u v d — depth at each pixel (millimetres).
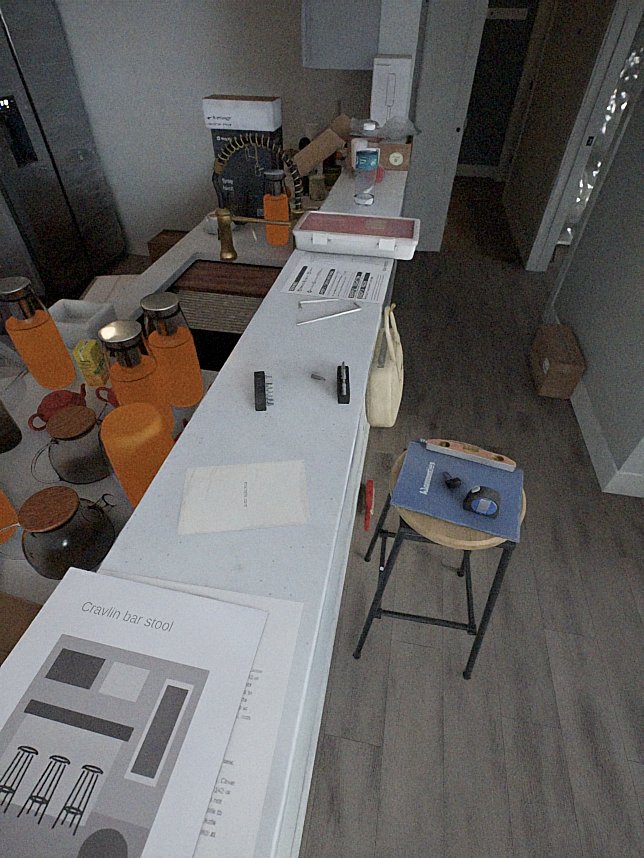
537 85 4332
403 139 1652
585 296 2531
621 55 2788
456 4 2906
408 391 2545
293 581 449
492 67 5190
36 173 2776
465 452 1143
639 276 1987
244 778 332
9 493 840
